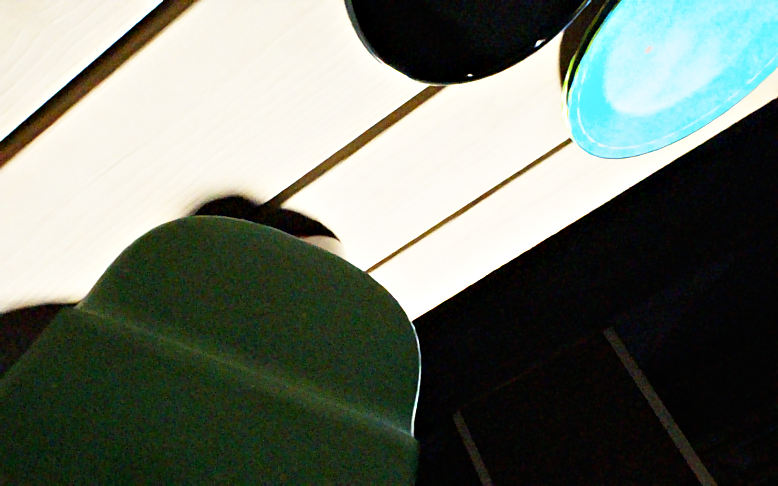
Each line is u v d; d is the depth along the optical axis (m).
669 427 3.269
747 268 3.853
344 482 0.052
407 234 0.496
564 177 0.520
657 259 3.037
